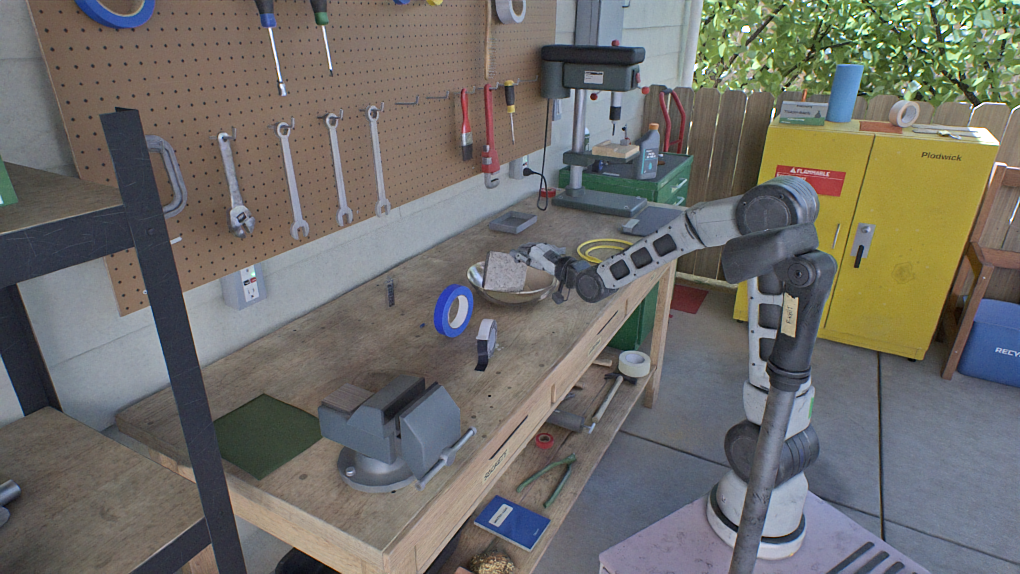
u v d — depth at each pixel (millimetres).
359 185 1543
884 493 2212
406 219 1854
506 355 1334
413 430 876
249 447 1043
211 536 815
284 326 1448
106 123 593
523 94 2211
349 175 1504
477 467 1041
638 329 2812
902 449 2435
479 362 1301
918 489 2233
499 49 2000
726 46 4853
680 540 1221
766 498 836
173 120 1085
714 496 1276
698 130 3616
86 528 784
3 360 954
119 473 875
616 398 2338
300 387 1215
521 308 1547
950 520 2100
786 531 1174
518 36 2092
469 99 1905
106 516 802
